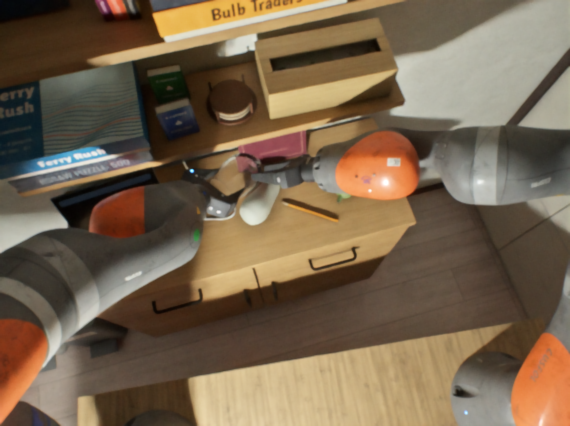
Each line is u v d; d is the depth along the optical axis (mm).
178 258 672
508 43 1167
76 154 773
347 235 1166
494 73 1287
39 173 802
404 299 1903
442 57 1143
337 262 1238
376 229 1172
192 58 907
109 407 1085
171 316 1440
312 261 1280
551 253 1605
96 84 812
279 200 1203
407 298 1905
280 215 1187
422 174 1883
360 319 1873
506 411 902
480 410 985
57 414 1742
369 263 1527
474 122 1553
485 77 1294
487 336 1144
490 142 698
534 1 1039
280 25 631
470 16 1025
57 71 598
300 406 1084
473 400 1010
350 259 1240
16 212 1270
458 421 1061
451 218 2039
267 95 846
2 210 1240
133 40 605
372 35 875
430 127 1494
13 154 759
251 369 1116
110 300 596
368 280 1934
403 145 778
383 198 816
